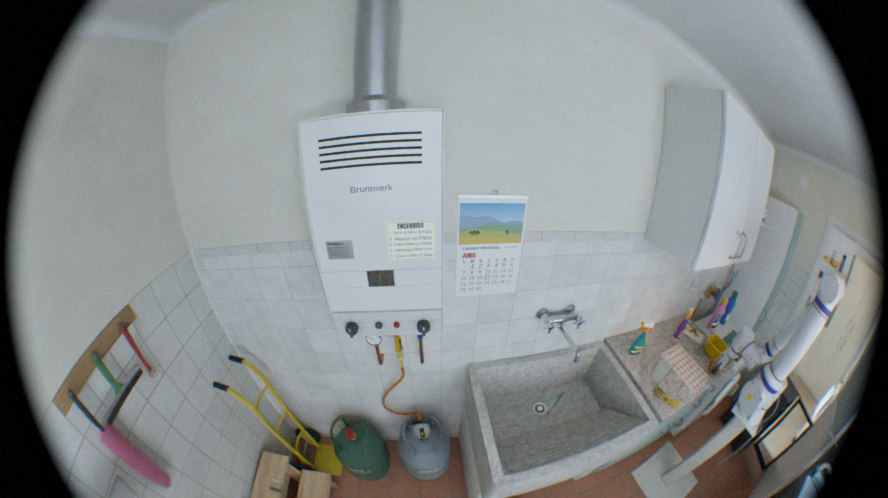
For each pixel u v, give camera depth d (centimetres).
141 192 42.0
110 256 29.1
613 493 94.1
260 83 53.0
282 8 41.7
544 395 122.8
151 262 49.3
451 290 94.0
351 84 59.2
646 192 83.9
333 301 65.2
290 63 52.3
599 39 55.4
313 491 90.5
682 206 69.1
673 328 118.8
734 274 111.5
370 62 44.7
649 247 96.8
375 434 115.9
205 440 56.5
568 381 128.7
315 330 96.7
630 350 106.7
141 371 34.1
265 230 75.3
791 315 63.2
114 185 28.3
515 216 82.9
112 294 29.2
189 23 29.9
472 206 79.9
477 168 75.1
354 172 51.1
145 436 26.5
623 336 120.2
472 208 80.2
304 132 45.4
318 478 98.9
